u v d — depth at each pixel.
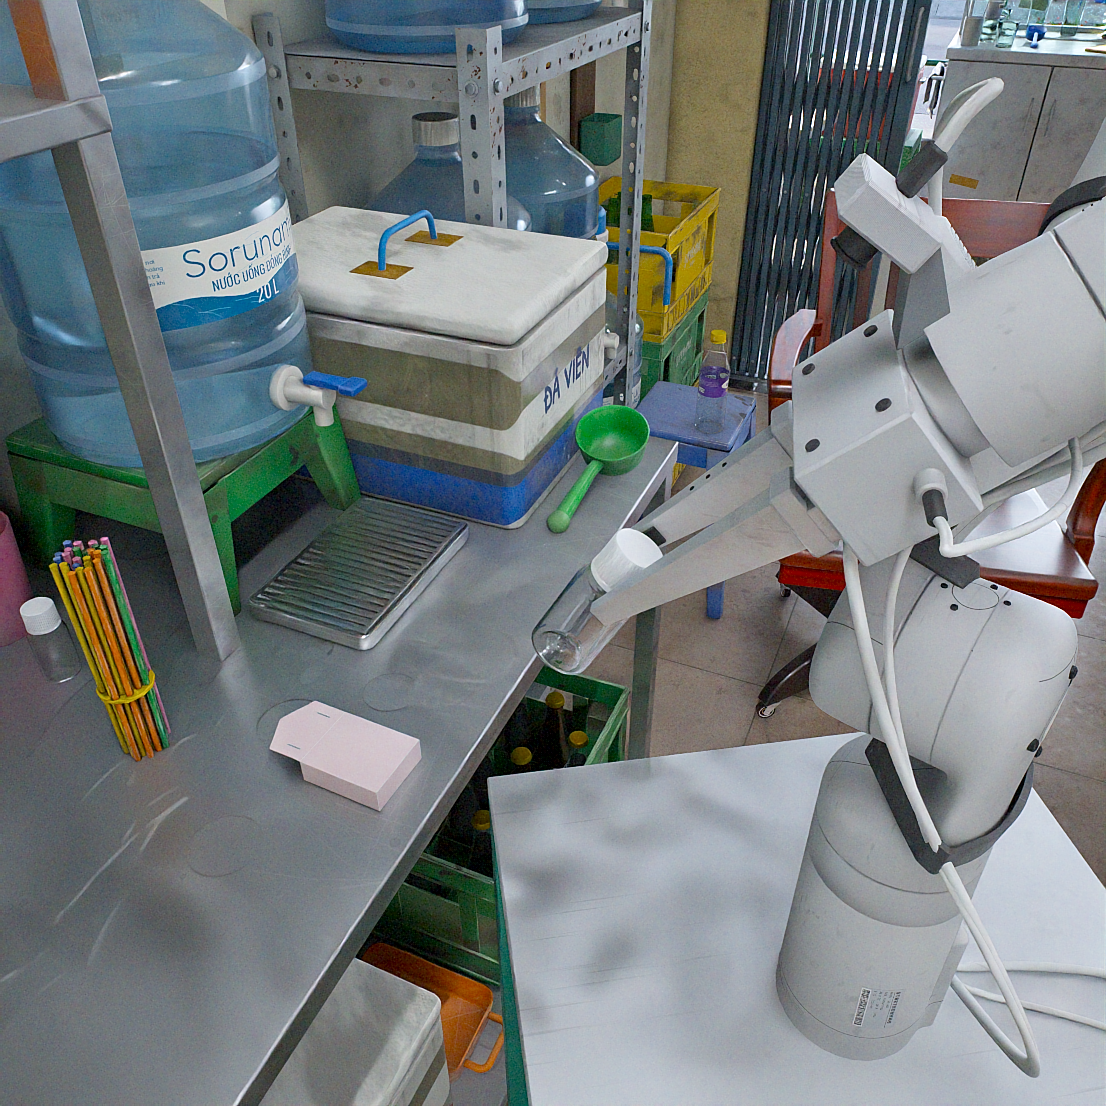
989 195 3.906
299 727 0.827
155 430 0.780
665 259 1.957
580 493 1.123
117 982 0.664
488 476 1.073
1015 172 3.825
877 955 0.529
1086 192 0.492
